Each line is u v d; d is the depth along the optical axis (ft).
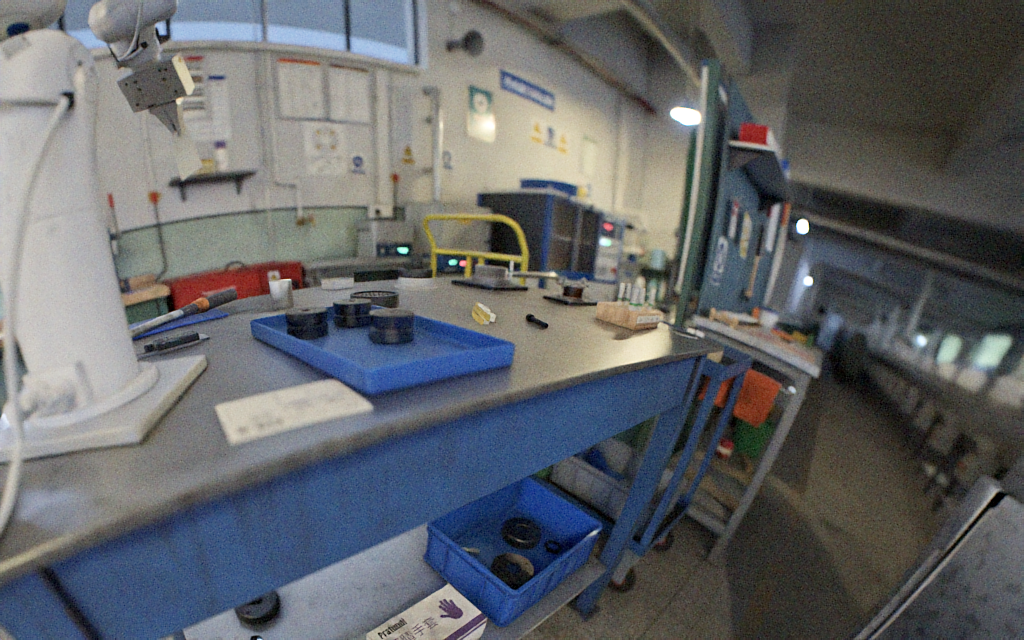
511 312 1.906
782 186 2.079
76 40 0.377
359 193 7.206
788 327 6.783
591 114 7.896
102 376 0.888
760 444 4.748
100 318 0.819
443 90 6.184
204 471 0.716
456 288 2.657
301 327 1.362
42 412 0.870
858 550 3.809
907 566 3.287
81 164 0.588
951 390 3.830
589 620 3.615
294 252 7.423
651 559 4.182
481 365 1.068
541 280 7.939
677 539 4.416
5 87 0.348
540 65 6.292
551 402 1.298
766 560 3.953
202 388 1.079
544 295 2.441
